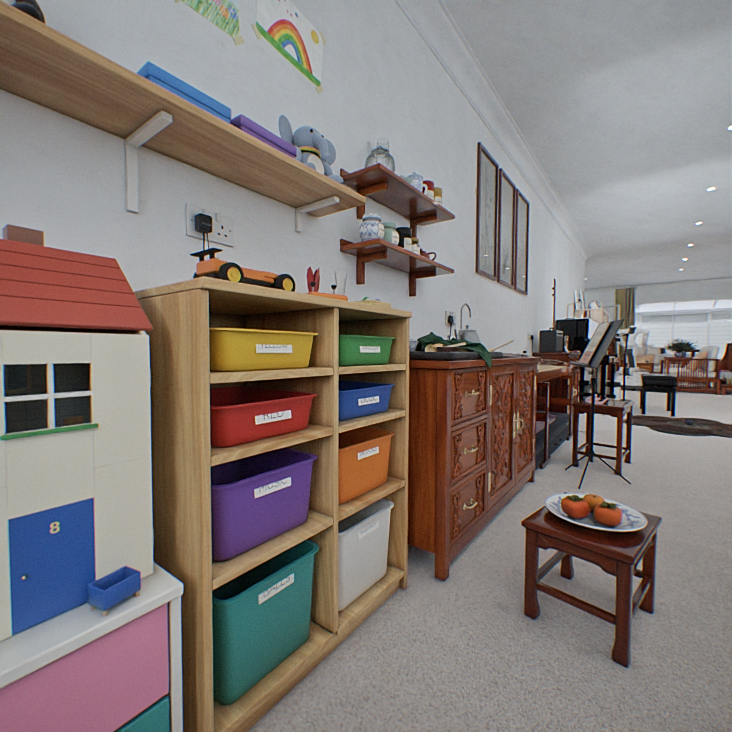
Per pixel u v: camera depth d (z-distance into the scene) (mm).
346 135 1563
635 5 1972
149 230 964
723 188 4174
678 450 3043
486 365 1532
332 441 952
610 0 1945
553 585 1281
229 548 756
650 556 1145
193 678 708
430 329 2205
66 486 559
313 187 1176
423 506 1346
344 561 1041
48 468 542
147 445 648
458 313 2518
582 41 2203
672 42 2207
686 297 9755
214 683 779
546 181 3982
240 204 1173
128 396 622
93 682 544
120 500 617
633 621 1112
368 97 1675
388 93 1798
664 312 13276
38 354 529
